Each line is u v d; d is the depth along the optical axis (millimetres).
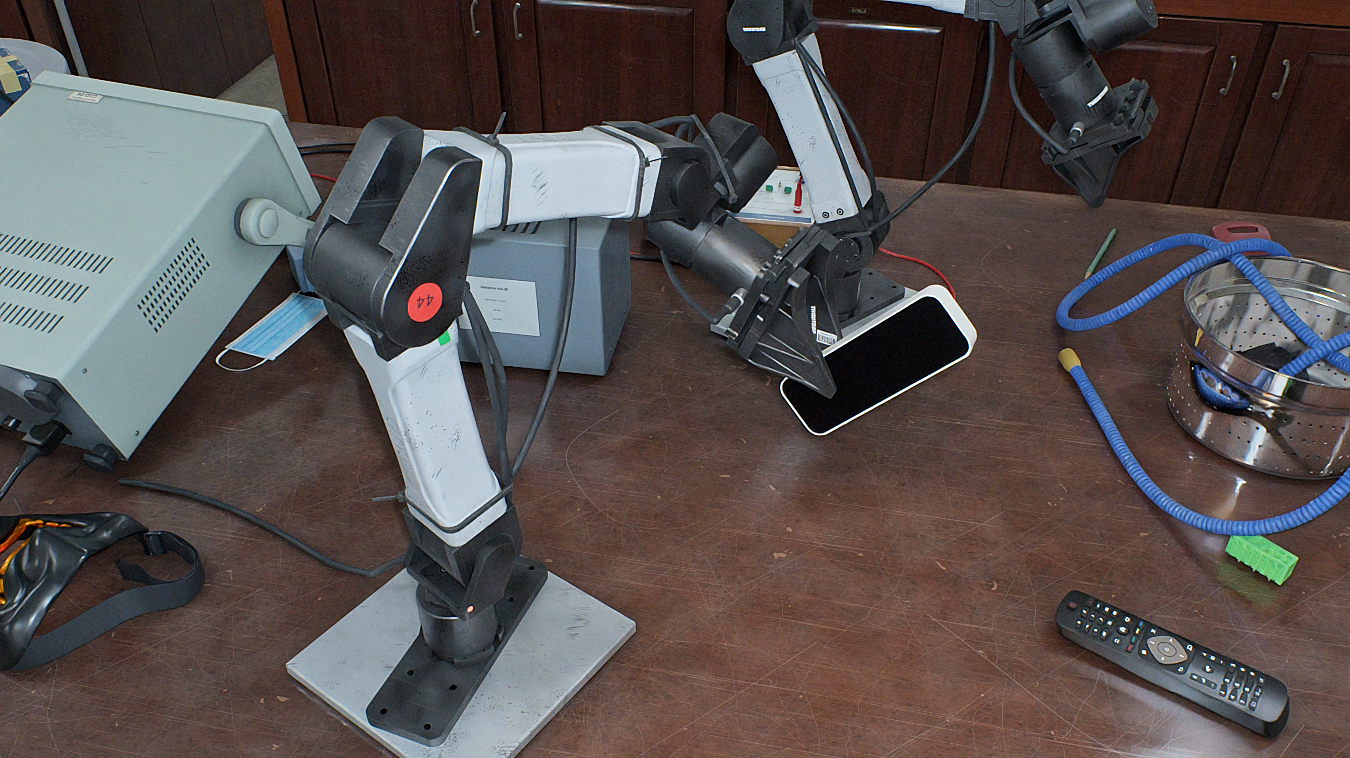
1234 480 1137
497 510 855
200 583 1015
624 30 2848
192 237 1162
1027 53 1054
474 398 1242
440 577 907
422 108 3104
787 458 1163
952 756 881
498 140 721
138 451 1170
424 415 766
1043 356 1306
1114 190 2839
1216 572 1036
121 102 1286
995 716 911
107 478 1137
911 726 903
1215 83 2632
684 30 2816
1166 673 919
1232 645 969
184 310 1172
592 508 1103
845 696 926
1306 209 2767
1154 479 1138
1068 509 1103
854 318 1331
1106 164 1117
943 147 2864
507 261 1186
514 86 3007
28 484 1130
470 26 2929
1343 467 1122
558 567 1040
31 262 1133
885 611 999
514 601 976
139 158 1220
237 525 1084
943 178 2915
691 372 1281
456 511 828
